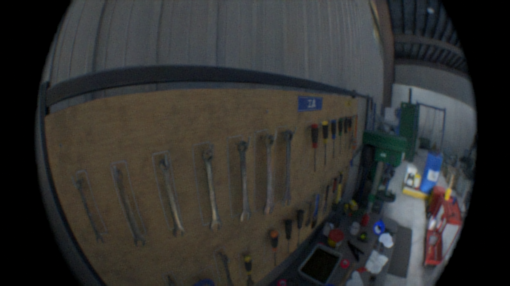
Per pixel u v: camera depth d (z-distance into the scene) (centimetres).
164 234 35.1
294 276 90.8
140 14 35.2
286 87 86.8
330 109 89.7
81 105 18.3
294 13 84.6
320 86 84.6
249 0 62.3
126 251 27.1
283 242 78.6
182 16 45.5
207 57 55.4
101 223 22.7
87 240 18.5
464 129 312.9
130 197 28.5
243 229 55.4
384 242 97.3
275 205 66.4
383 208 260.9
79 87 18.8
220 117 42.4
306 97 69.2
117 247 25.3
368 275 75.6
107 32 28.8
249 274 55.9
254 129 51.3
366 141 166.6
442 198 114.0
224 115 43.1
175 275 37.8
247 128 49.3
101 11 23.4
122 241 26.6
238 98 45.3
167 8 41.0
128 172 28.0
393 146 140.9
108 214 24.3
